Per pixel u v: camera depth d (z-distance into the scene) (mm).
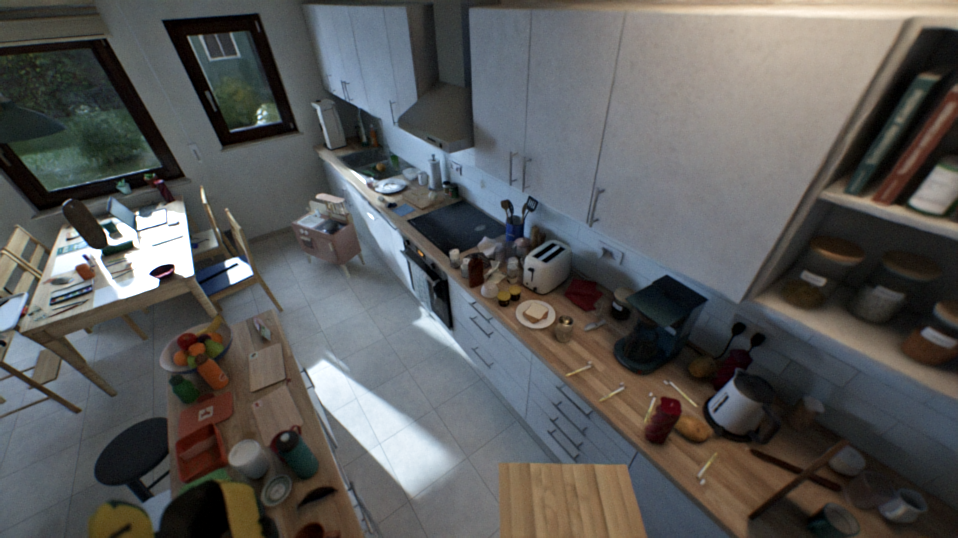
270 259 3907
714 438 1317
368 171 3319
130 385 2694
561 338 1680
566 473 1247
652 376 1531
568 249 1953
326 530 1082
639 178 1209
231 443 1365
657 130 1097
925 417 1094
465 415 2399
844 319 1010
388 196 2962
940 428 1076
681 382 1503
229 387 1561
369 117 3922
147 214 3187
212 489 974
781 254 984
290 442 1143
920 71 848
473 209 2721
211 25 3133
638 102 1112
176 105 3213
